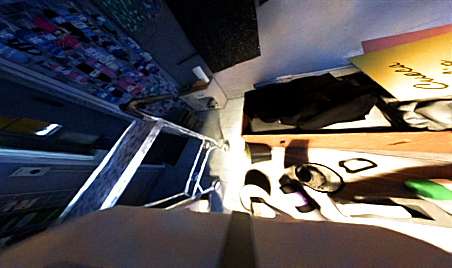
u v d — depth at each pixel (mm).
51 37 713
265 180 365
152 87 1297
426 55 204
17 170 653
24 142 3606
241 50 985
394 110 225
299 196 273
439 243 184
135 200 1246
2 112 1120
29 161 695
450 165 223
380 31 703
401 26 663
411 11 603
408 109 185
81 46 836
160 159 1733
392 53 229
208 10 759
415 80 191
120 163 453
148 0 772
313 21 725
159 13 837
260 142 386
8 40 586
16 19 645
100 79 922
